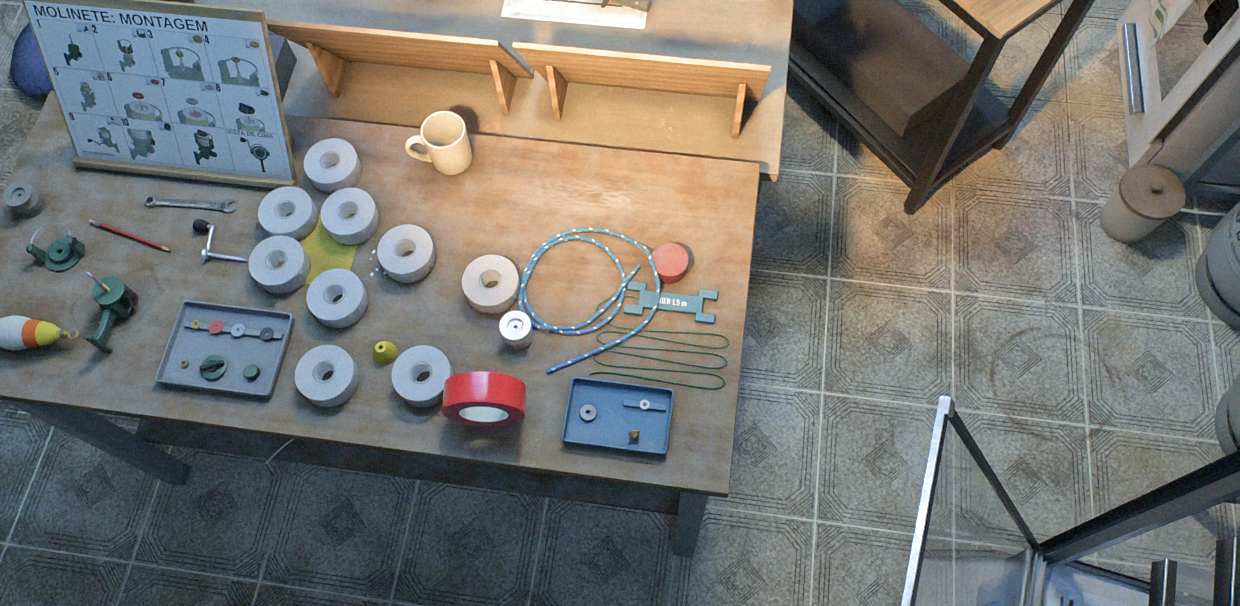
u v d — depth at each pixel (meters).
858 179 2.705
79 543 2.348
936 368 2.462
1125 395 2.416
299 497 2.377
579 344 1.598
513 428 1.541
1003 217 2.639
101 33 1.606
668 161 1.742
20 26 3.045
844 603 2.230
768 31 1.934
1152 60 2.500
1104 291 2.536
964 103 2.170
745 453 2.386
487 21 1.969
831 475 2.356
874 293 2.556
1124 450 2.357
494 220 1.703
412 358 1.556
